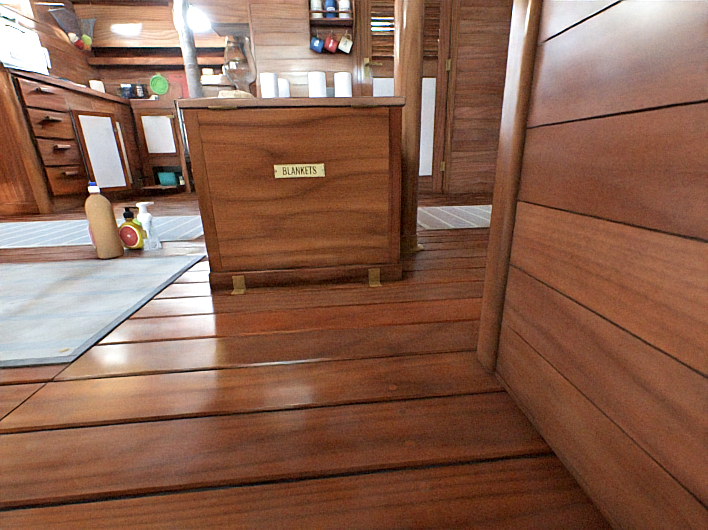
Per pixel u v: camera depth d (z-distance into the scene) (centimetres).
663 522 25.3
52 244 142.2
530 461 37.1
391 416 44.0
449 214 191.0
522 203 41.7
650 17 24.4
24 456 39.3
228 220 83.4
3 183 224.7
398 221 87.3
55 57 313.8
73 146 258.3
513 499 33.1
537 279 39.7
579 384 33.5
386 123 79.6
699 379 22.3
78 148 266.1
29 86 222.3
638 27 25.3
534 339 40.7
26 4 287.3
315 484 35.1
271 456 38.5
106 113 278.4
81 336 65.6
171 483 35.6
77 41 318.2
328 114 77.8
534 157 38.8
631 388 27.5
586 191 31.3
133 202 290.6
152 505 33.3
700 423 22.4
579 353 33.2
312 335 64.6
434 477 35.5
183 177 369.7
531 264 40.5
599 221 29.9
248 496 34.0
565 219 34.3
